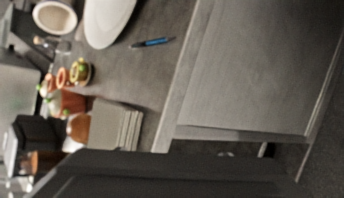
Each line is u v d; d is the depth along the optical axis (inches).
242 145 32.30
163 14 19.78
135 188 3.58
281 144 44.54
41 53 42.32
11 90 35.09
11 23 68.99
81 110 26.56
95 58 26.66
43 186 3.77
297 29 27.51
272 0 23.10
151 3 20.96
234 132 25.87
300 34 28.26
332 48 35.19
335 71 38.38
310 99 35.62
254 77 25.17
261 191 3.86
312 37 30.32
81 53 29.19
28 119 32.59
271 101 28.76
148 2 21.26
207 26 19.05
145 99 20.31
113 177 3.84
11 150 28.73
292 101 32.15
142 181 3.82
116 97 23.17
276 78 27.89
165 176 3.99
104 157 4.32
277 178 4.24
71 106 25.52
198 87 20.59
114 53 24.11
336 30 34.25
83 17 29.93
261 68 25.45
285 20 25.48
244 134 27.20
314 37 30.65
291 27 26.61
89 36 26.82
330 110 45.56
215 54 20.67
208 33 19.34
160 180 3.92
